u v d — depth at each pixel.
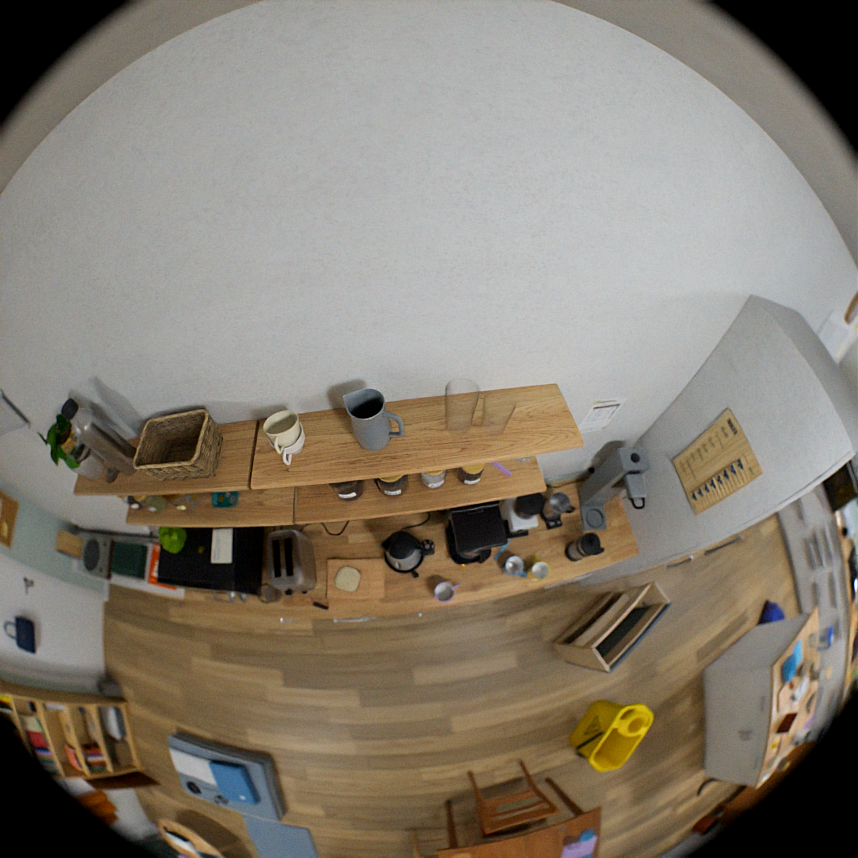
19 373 0.378
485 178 0.369
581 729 1.221
